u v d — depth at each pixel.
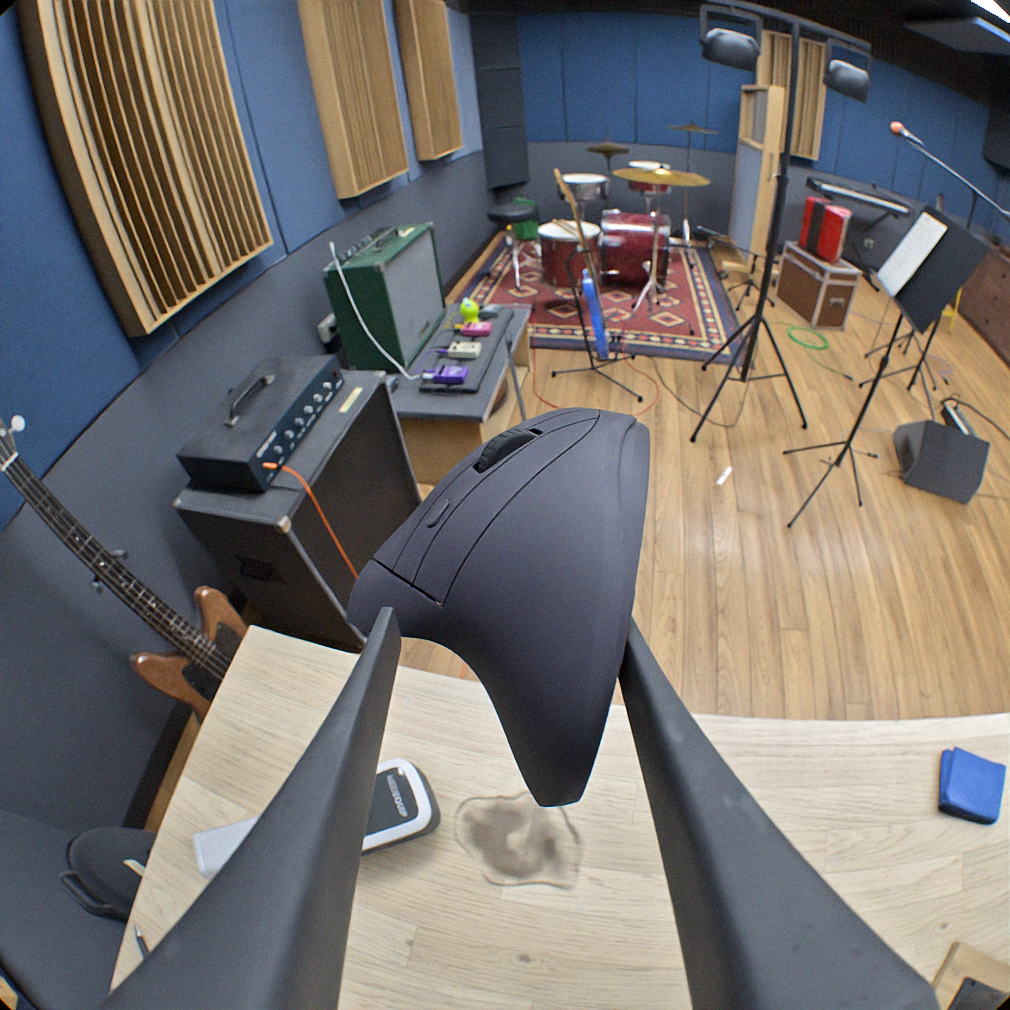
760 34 0.878
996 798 0.248
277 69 1.134
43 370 0.736
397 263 1.594
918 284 0.955
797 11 1.925
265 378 1.167
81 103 0.527
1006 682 1.025
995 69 1.330
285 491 1.041
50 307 0.713
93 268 0.801
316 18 1.103
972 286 2.678
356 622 0.129
